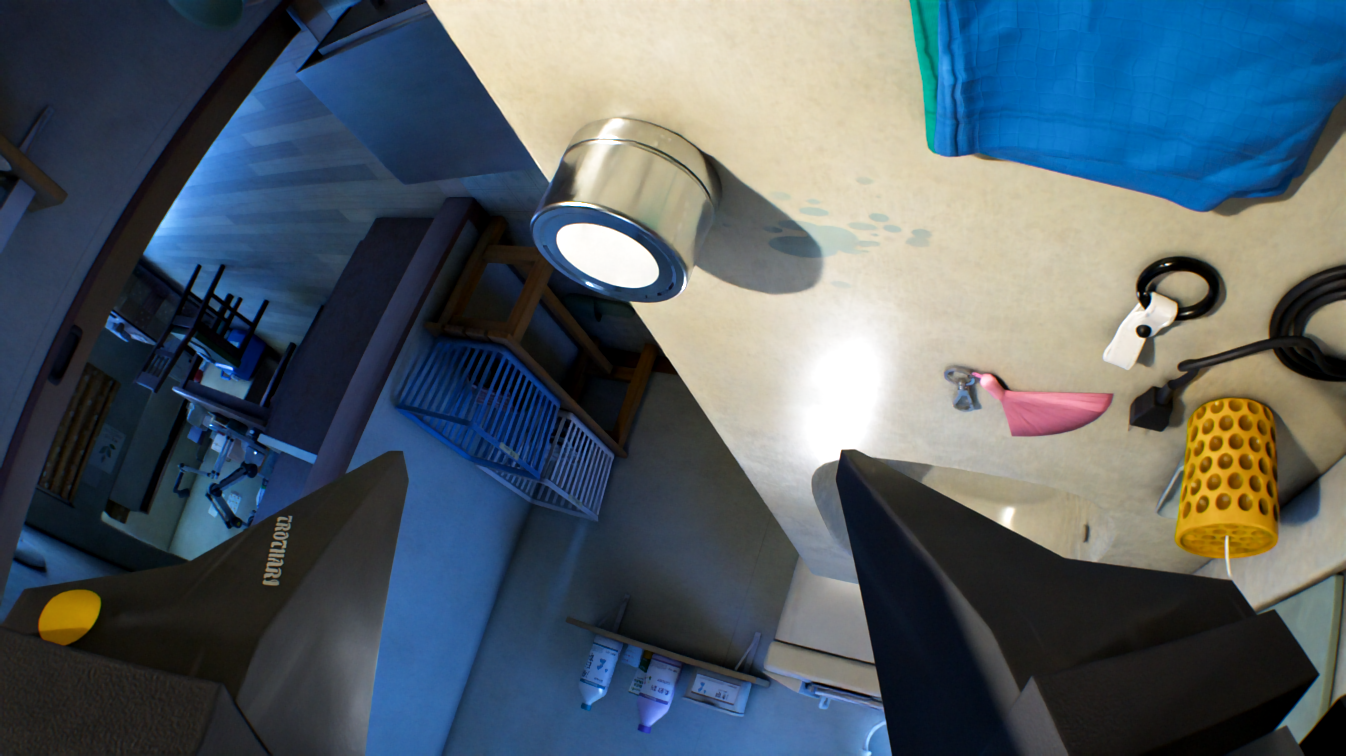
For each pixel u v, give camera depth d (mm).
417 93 1232
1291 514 383
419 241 2123
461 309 1932
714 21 245
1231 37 138
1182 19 144
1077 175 223
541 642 2236
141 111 1013
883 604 93
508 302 2205
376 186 2073
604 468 2336
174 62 1048
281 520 82
